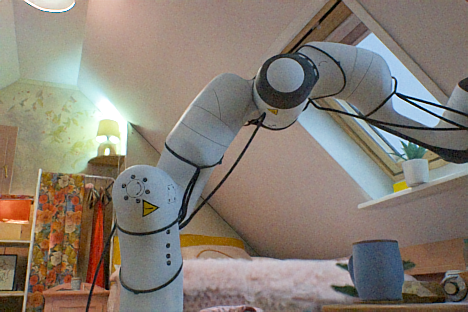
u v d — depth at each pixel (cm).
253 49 243.8
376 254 75.1
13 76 418.0
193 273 189.0
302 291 203.5
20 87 428.6
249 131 299.0
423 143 94.9
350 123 262.9
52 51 386.2
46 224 375.2
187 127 85.6
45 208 377.6
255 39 237.7
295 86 82.1
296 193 311.6
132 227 76.7
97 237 375.2
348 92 90.5
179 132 85.8
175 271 79.9
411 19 174.1
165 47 298.4
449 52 172.9
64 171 419.5
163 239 78.3
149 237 77.2
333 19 221.4
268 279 198.6
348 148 264.3
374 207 255.3
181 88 319.5
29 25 349.9
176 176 89.2
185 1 254.4
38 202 377.2
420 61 183.4
